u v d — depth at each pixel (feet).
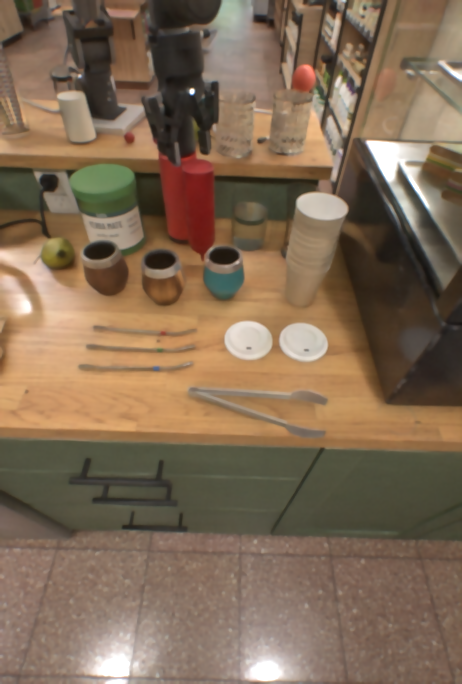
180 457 1.933
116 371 1.882
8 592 3.600
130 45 12.729
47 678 3.207
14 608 3.519
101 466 2.080
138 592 3.633
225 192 2.692
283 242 2.679
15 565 3.749
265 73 15.881
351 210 2.347
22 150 2.453
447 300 1.266
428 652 3.404
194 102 1.778
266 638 3.433
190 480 2.260
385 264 1.792
